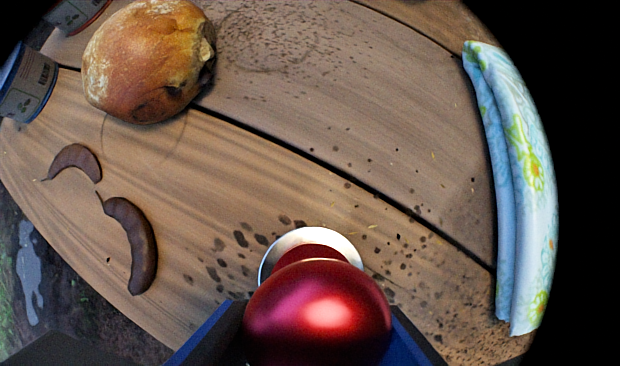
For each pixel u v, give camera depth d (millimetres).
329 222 154
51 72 184
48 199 192
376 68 148
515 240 113
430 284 143
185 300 168
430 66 141
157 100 141
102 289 180
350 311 60
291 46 157
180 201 169
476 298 136
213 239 165
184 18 124
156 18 118
